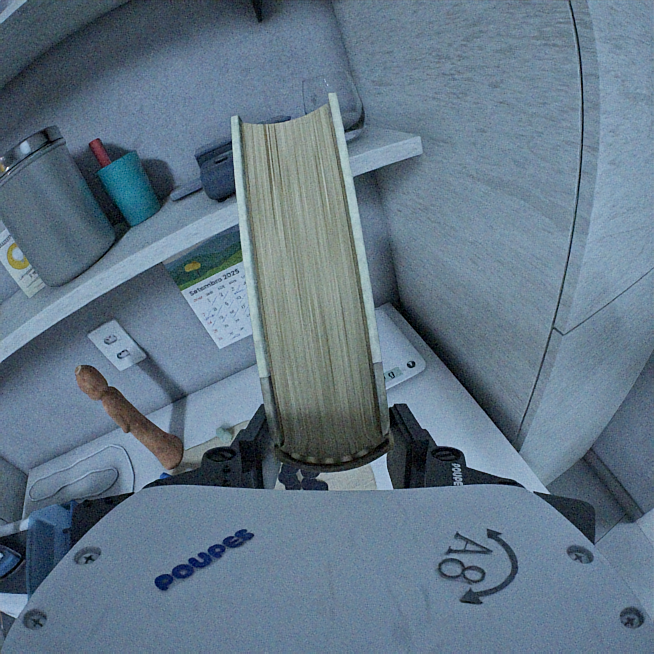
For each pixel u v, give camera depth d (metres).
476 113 0.303
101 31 0.310
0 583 0.326
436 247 0.547
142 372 0.713
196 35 0.380
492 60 0.238
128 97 0.401
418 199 0.526
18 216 0.283
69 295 0.336
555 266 0.306
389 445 0.113
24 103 0.318
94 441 0.763
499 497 0.061
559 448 0.719
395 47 0.353
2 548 0.364
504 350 0.477
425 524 0.053
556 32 0.157
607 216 0.244
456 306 0.574
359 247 0.113
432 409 0.600
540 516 0.052
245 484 0.097
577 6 0.121
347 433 0.118
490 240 0.397
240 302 0.699
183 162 0.500
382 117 0.491
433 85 0.338
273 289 0.120
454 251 0.497
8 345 0.330
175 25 0.356
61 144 0.303
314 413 0.119
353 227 0.113
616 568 0.783
